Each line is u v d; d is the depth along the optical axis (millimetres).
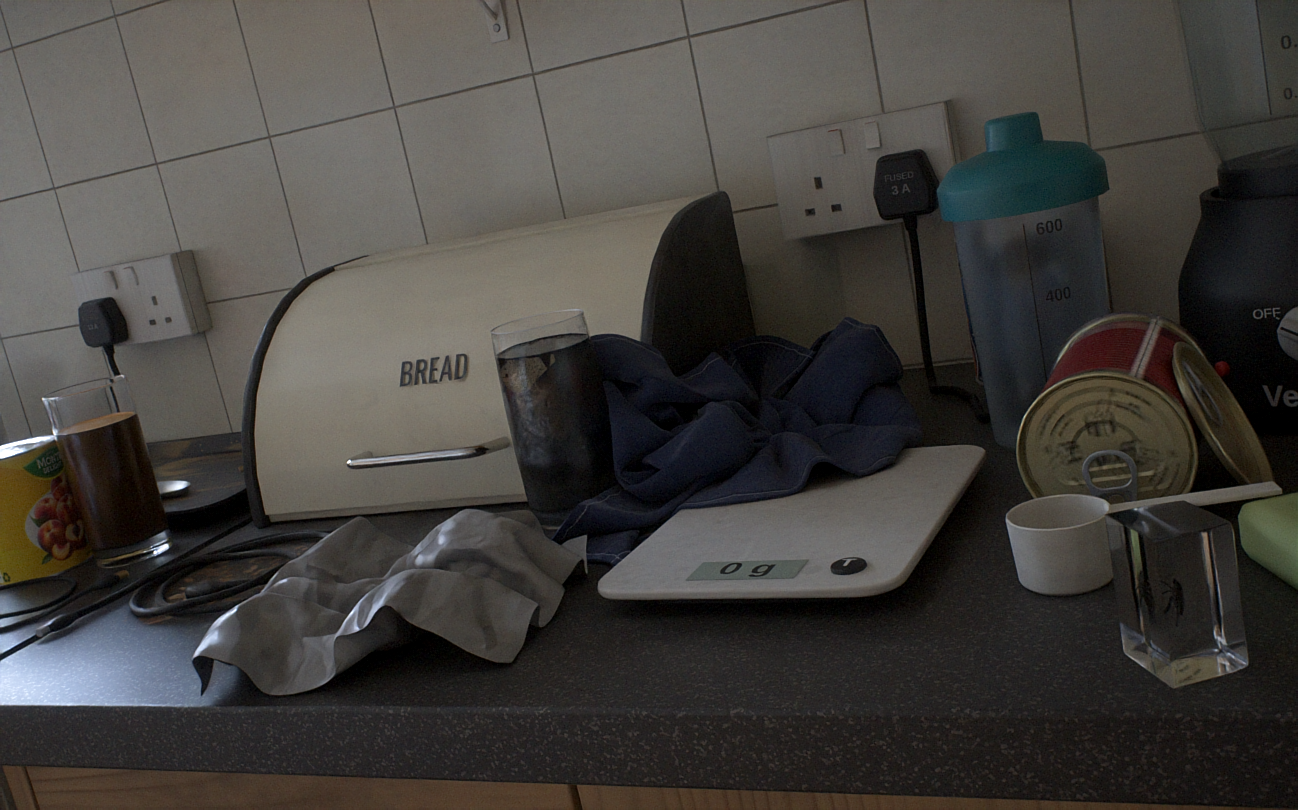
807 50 1078
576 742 608
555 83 1175
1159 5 966
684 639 655
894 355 936
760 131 1112
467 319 989
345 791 733
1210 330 778
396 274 1079
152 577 942
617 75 1149
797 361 970
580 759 610
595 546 811
